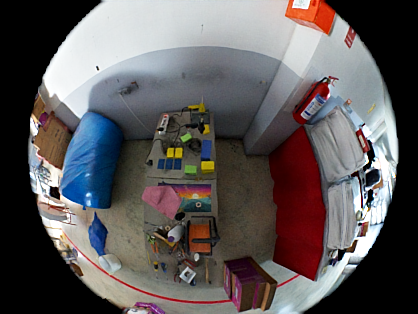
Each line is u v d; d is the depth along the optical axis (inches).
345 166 17.27
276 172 56.71
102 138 38.06
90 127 31.93
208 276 18.30
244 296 14.74
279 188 51.34
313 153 32.33
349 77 10.56
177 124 41.64
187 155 36.27
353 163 13.95
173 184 31.65
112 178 45.62
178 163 34.56
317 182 28.26
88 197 24.61
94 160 32.27
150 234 23.71
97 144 34.85
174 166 34.00
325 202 22.59
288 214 41.79
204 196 30.87
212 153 37.25
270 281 16.52
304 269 15.08
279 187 51.65
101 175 35.38
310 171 31.93
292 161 43.70
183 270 19.21
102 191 34.19
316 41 8.77
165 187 30.27
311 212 27.66
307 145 35.50
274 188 57.24
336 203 17.94
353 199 11.53
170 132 39.23
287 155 46.28
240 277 24.04
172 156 34.69
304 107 24.56
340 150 19.61
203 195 30.97
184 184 31.95
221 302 21.57
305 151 36.38
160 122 41.66
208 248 17.37
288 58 21.80
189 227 20.63
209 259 22.01
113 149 46.18
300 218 32.56
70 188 17.04
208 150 31.96
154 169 33.13
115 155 48.74
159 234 24.23
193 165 34.92
